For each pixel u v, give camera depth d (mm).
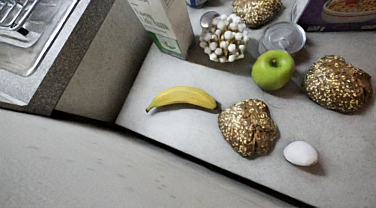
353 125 286
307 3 291
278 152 299
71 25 273
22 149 123
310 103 311
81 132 254
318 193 268
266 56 289
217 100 354
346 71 276
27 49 276
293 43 318
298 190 275
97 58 328
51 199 81
